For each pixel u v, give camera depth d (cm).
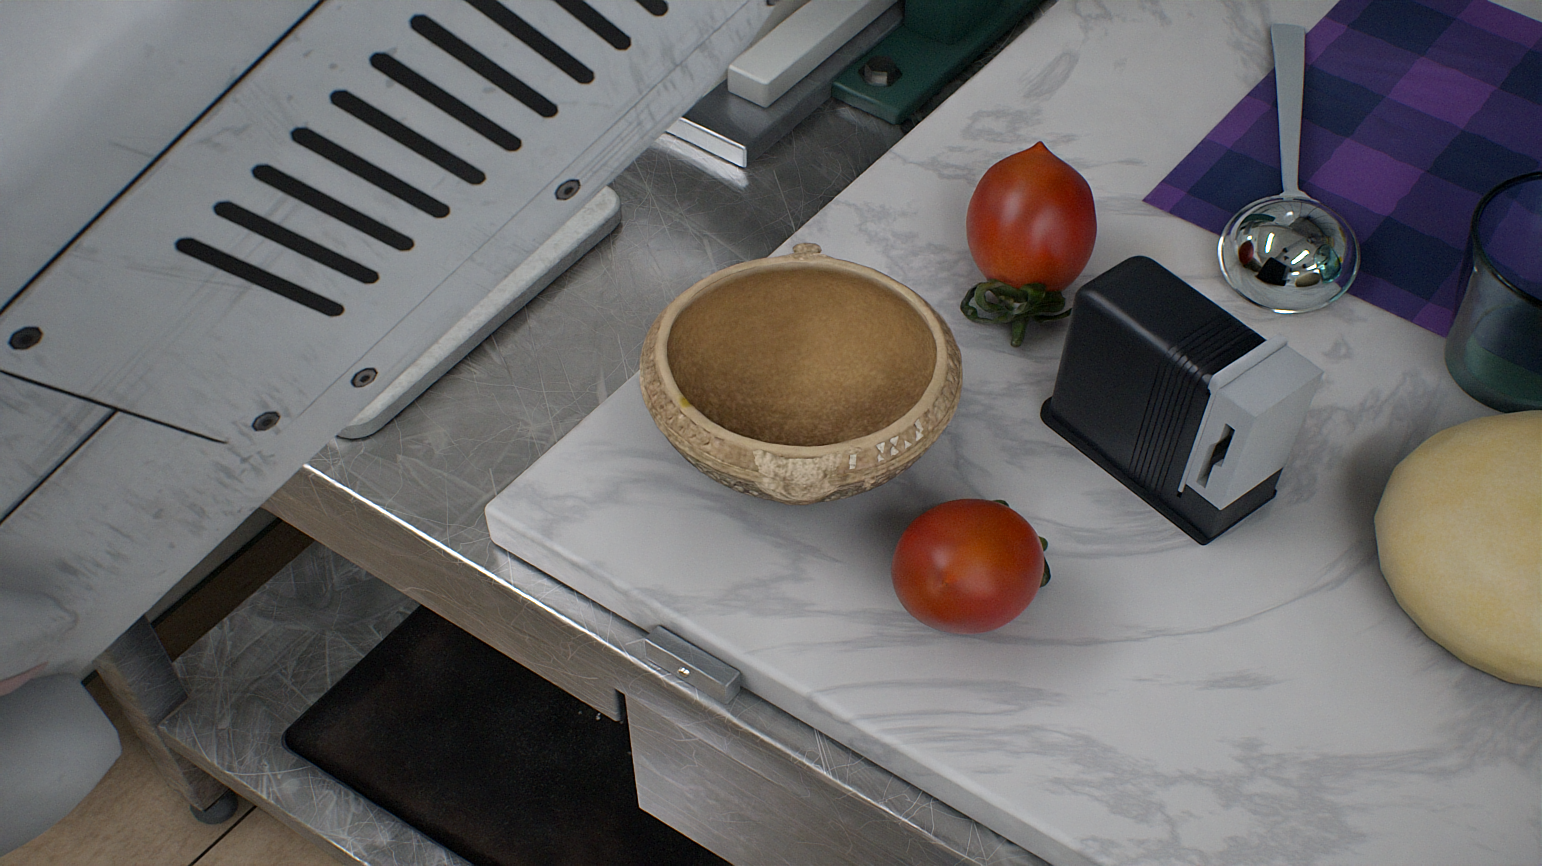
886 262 91.5
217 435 28.4
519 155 27.7
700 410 83.3
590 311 93.2
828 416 84.8
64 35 22.9
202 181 24.5
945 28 102.6
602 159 29.0
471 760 152.0
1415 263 91.7
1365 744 76.1
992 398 86.5
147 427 27.5
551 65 26.6
